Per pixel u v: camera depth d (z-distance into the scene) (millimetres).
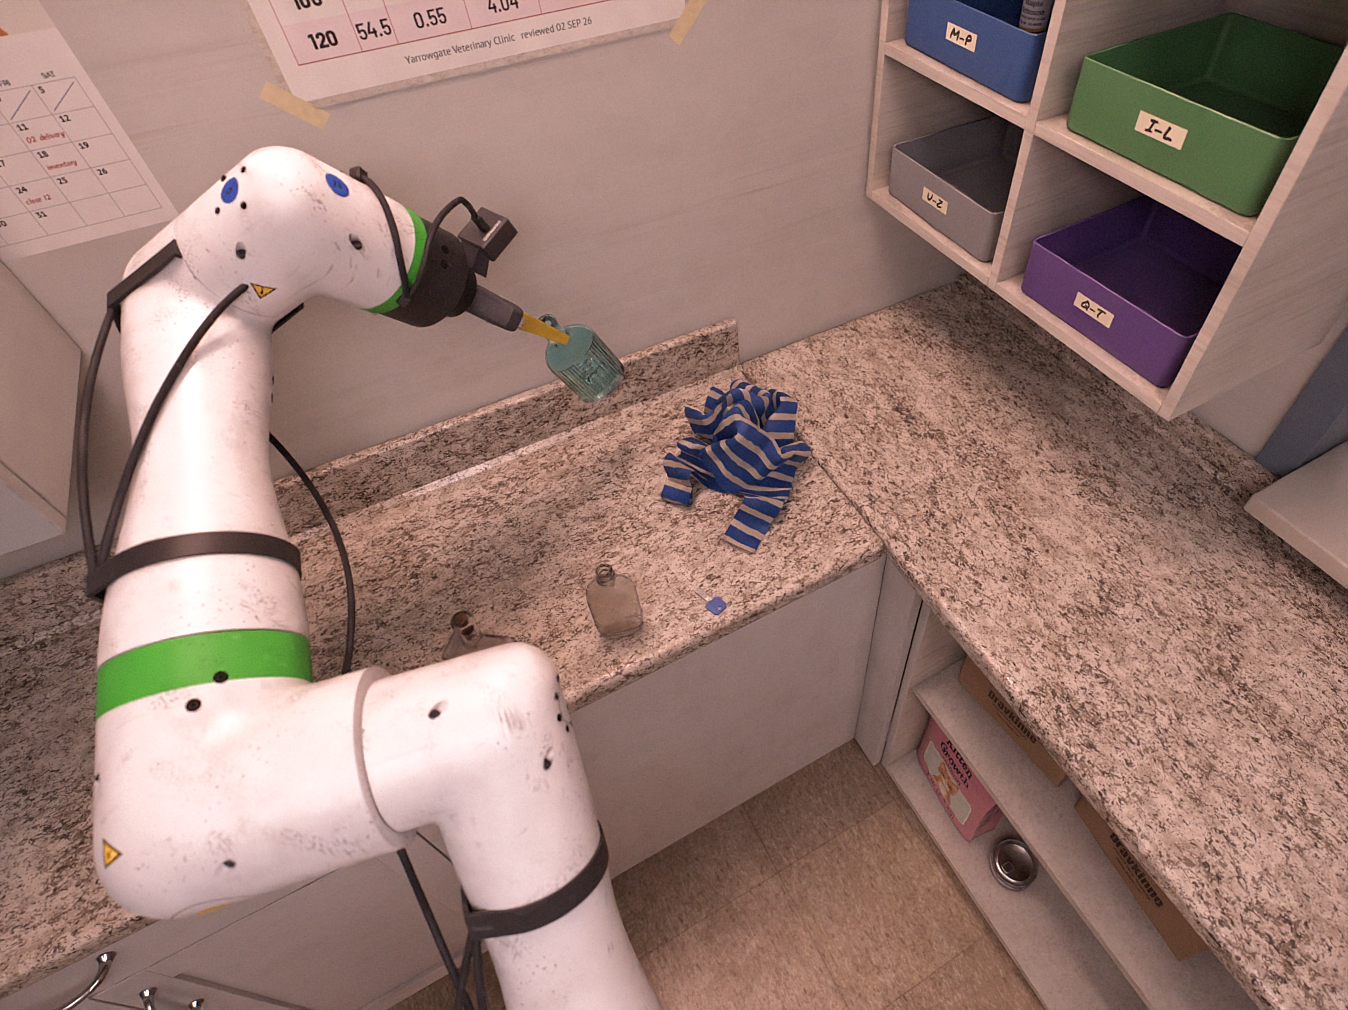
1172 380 858
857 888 1583
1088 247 1015
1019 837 1516
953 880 1587
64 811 844
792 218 1183
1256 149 669
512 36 827
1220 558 1018
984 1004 1444
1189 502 1083
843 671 1385
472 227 773
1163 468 1127
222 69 727
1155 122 741
